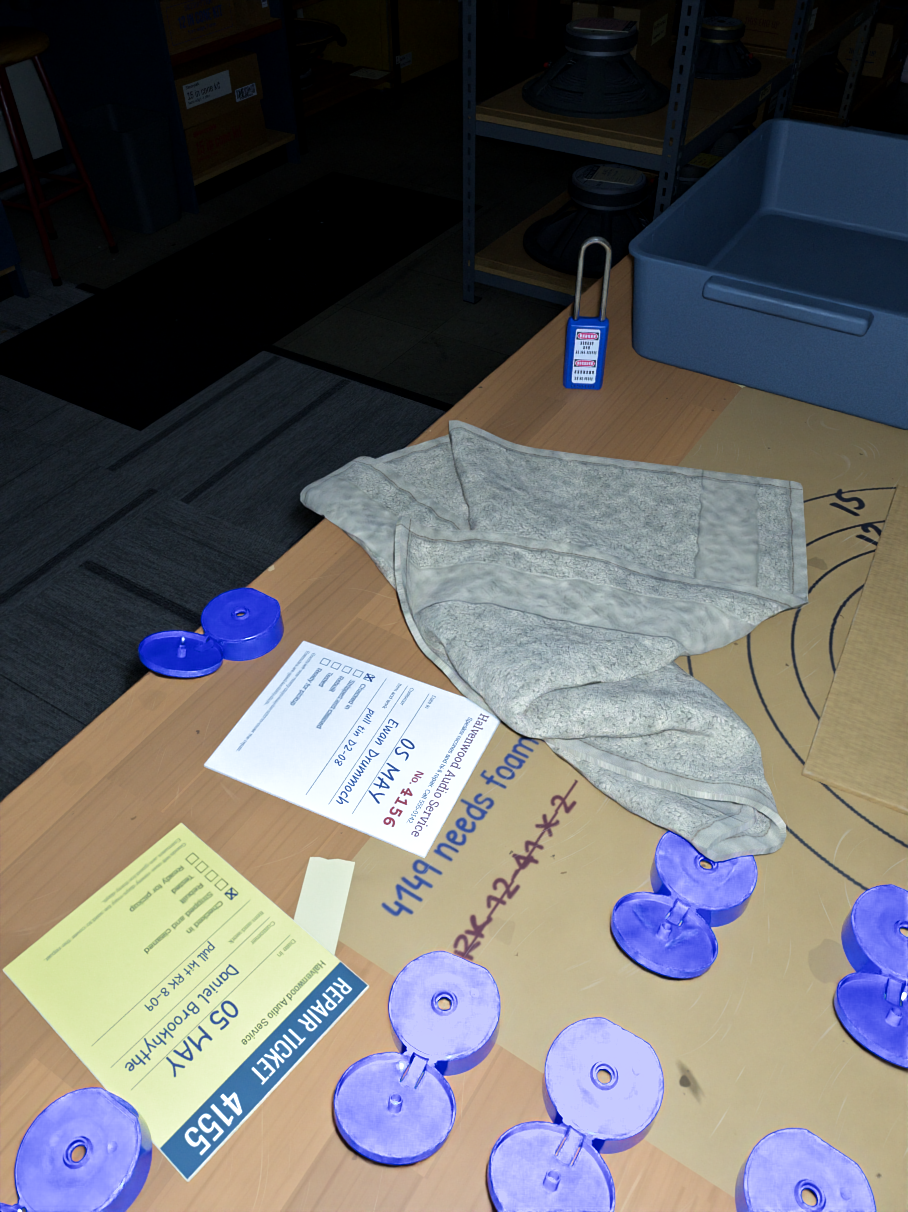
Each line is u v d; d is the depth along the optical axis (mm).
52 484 2177
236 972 451
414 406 2396
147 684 586
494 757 543
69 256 3062
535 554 635
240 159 3373
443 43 4414
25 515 2096
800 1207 365
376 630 618
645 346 849
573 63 2563
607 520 688
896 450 756
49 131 3432
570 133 2329
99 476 2197
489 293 2839
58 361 2574
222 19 3120
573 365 811
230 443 2287
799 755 542
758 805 483
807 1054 423
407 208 3307
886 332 727
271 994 443
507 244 2794
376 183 3480
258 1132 403
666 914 454
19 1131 404
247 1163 394
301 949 459
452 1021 418
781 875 487
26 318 2760
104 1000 442
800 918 470
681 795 503
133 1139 383
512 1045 428
